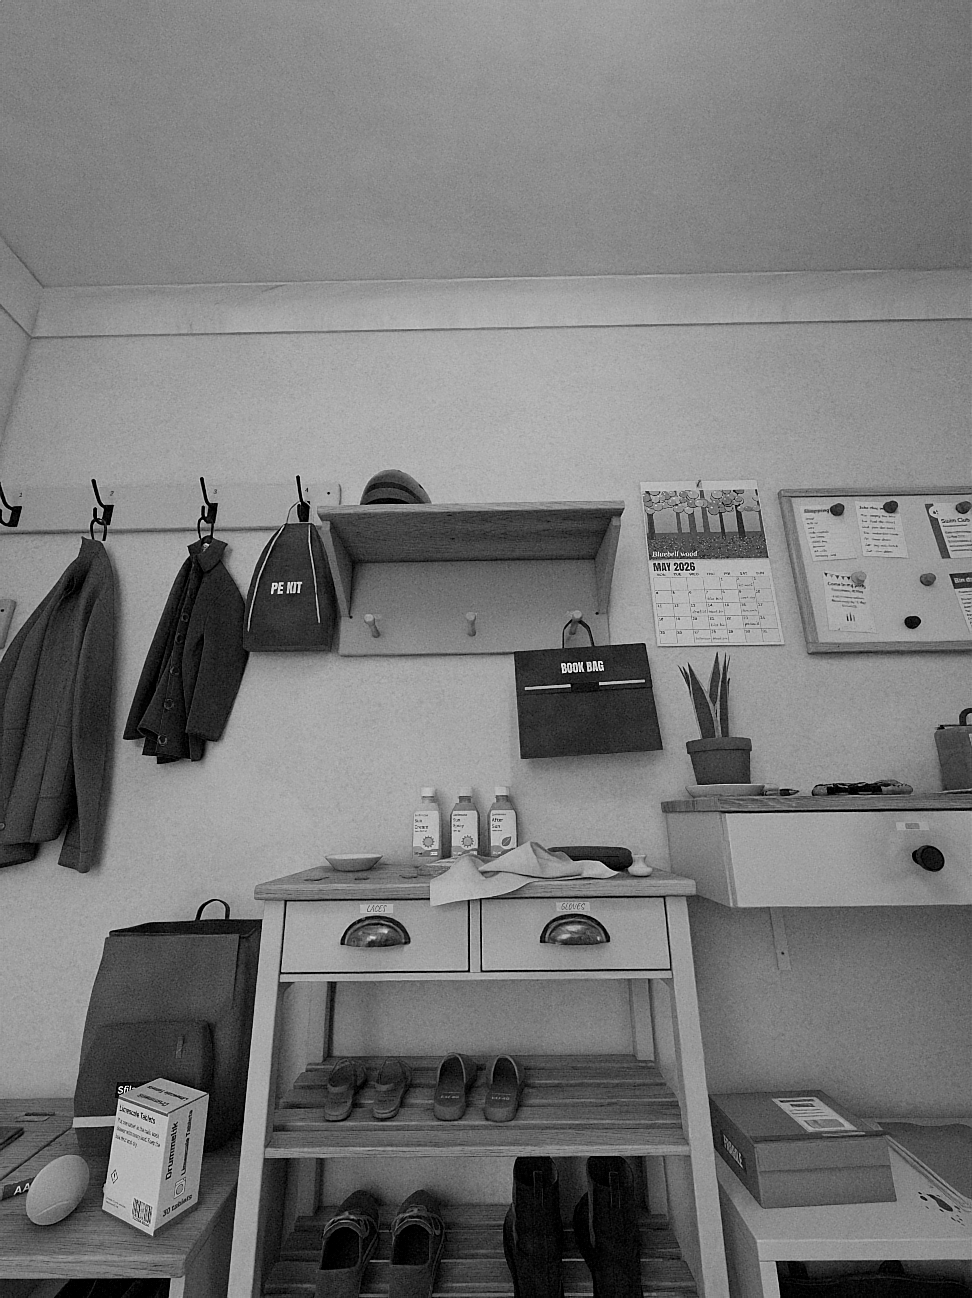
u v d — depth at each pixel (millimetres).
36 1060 1042
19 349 1501
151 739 1134
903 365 1477
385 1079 919
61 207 1291
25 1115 960
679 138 1173
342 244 1382
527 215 1320
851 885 834
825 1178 786
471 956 811
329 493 1364
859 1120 851
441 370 1491
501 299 1509
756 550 1319
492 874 868
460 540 1213
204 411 1463
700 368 1483
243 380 1490
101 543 1312
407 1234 875
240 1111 900
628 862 960
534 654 1170
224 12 981
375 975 805
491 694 1233
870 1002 1052
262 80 1072
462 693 1235
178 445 1433
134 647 1276
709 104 1117
